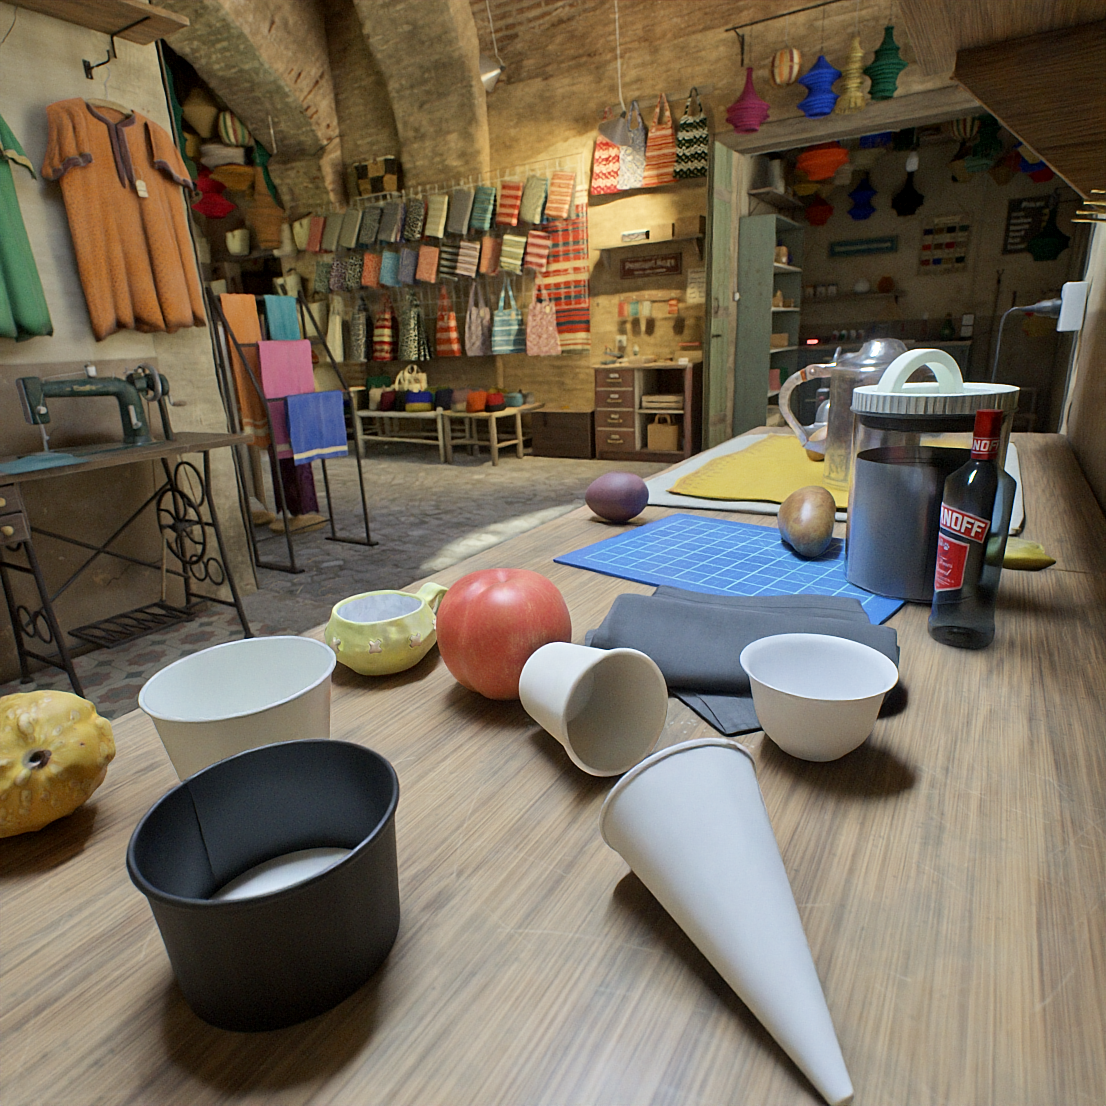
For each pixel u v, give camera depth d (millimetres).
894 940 251
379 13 6110
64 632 2553
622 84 5674
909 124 4894
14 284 2206
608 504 800
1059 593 553
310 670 385
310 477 4084
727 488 917
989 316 6375
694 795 249
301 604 3032
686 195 5655
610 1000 234
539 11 5796
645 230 5719
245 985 221
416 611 467
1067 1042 213
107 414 2590
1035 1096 199
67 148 2267
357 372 7983
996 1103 198
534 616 398
